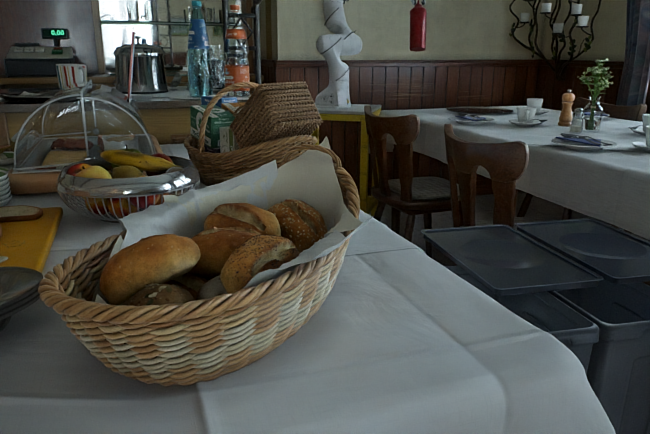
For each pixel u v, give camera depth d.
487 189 4.390
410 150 2.311
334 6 3.104
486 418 0.565
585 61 3.796
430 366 0.602
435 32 3.930
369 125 2.485
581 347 1.052
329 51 3.068
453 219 1.996
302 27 3.628
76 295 0.585
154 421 0.512
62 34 3.672
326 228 0.794
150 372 0.532
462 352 0.631
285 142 1.202
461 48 4.025
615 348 1.072
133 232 0.693
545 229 1.312
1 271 0.714
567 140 1.993
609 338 1.054
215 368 0.552
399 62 3.874
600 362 1.082
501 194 1.688
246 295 0.526
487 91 4.166
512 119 2.536
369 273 0.853
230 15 2.178
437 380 0.577
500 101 4.224
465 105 4.138
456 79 4.058
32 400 0.542
